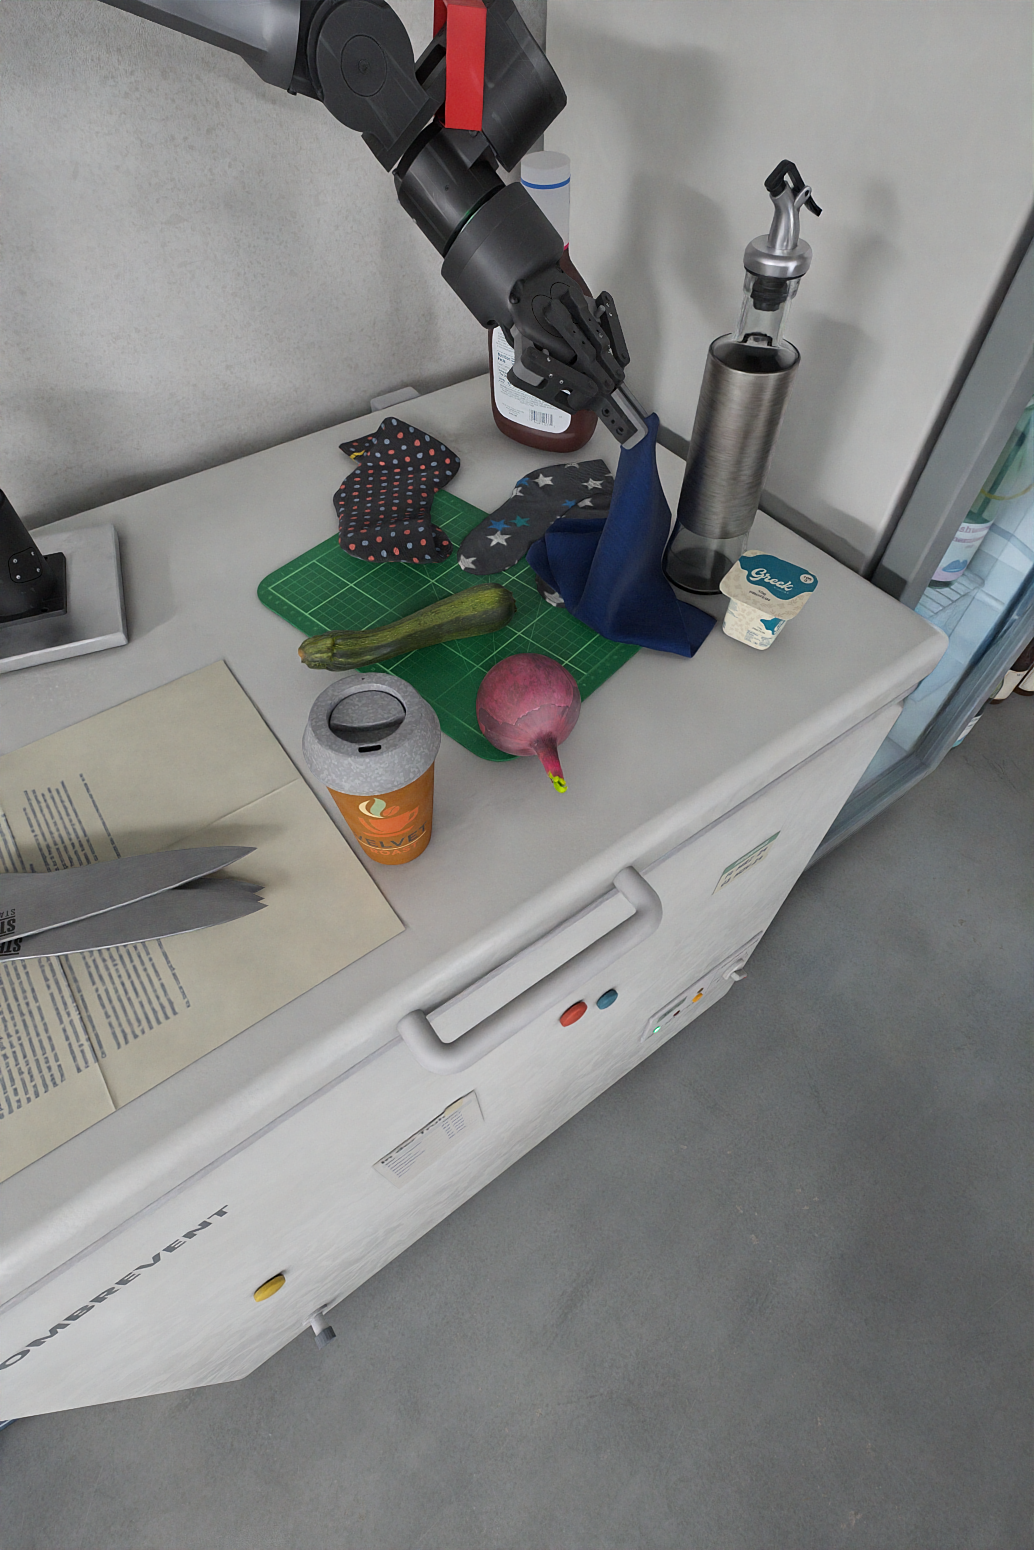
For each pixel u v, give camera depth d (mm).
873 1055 1264
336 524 712
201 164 682
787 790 642
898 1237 1109
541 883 486
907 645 616
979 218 513
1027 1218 1123
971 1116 1207
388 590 651
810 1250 1099
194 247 720
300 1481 951
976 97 484
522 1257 1093
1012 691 1755
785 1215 1125
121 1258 450
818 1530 926
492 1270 1084
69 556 660
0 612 605
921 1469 959
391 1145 644
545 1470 958
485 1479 952
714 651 612
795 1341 1036
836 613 639
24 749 549
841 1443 973
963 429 586
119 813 516
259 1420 986
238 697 580
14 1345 441
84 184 644
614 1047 975
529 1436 977
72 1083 412
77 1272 434
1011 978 1343
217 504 730
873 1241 1106
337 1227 726
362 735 412
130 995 441
